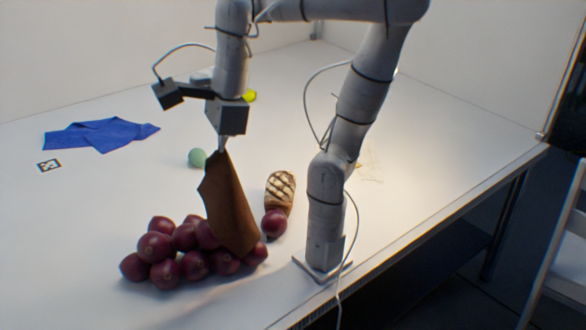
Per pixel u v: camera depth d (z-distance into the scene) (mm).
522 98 1953
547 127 1887
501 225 2179
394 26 947
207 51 2269
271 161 1698
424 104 2106
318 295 1230
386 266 1368
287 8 914
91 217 1420
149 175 1598
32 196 1484
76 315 1144
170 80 1004
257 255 1257
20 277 1228
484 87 2059
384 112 2030
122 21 1941
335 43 2618
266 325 1146
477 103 2109
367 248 1371
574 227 1656
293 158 1720
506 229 2158
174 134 1811
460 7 2016
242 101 1041
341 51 2554
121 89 2068
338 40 2594
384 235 1418
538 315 2202
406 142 1844
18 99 1814
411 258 2132
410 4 842
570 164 3231
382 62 962
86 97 1983
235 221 1184
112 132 1784
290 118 1951
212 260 1233
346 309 1890
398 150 1795
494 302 2250
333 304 1257
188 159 1684
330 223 1186
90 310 1157
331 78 2277
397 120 1980
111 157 1671
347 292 1281
